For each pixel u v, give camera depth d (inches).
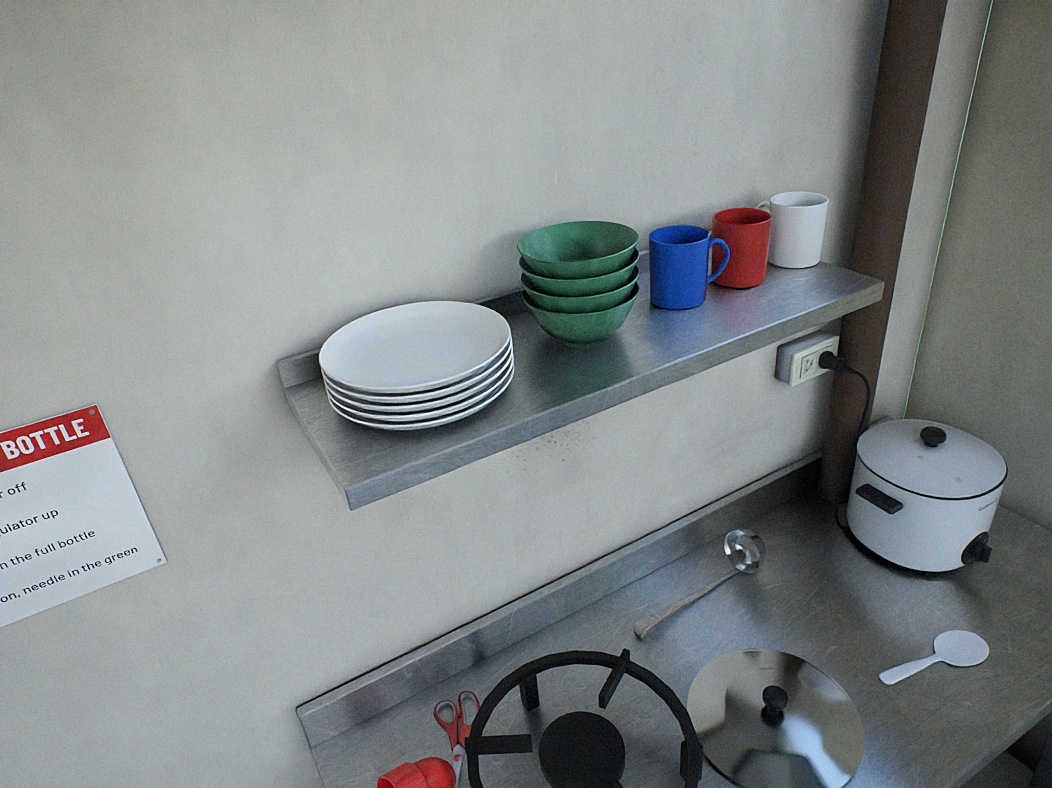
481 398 30.64
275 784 46.47
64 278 29.28
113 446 32.78
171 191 29.95
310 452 38.11
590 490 50.14
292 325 34.85
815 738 42.00
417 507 43.16
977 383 60.17
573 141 38.46
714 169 44.09
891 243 49.36
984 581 52.10
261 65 29.73
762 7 41.04
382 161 33.83
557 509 49.26
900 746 42.10
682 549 56.66
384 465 29.01
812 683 45.30
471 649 49.09
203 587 38.14
